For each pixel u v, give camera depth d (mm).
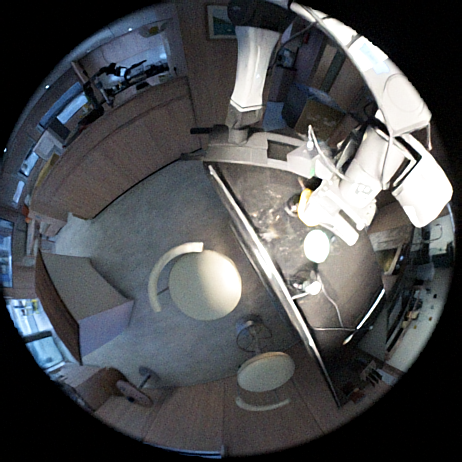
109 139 760
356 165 101
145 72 1144
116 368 837
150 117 843
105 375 578
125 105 596
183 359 1006
